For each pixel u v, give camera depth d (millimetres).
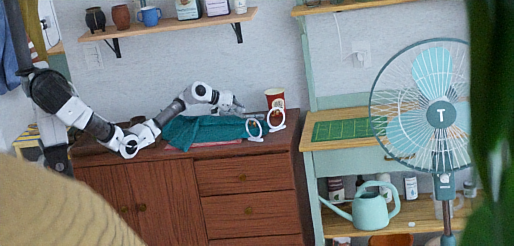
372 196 3330
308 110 3511
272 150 3168
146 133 2990
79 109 2706
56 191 526
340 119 3326
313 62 3423
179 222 3347
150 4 3447
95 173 3324
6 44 4531
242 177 3181
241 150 3165
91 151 3369
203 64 3512
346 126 3229
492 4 273
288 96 3502
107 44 3553
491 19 276
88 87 3651
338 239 3381
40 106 2643
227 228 3318
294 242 3289
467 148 291
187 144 3256
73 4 3507
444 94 2276
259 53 3448
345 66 3405
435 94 2337
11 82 4586
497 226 269
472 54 254
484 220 308
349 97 3423
